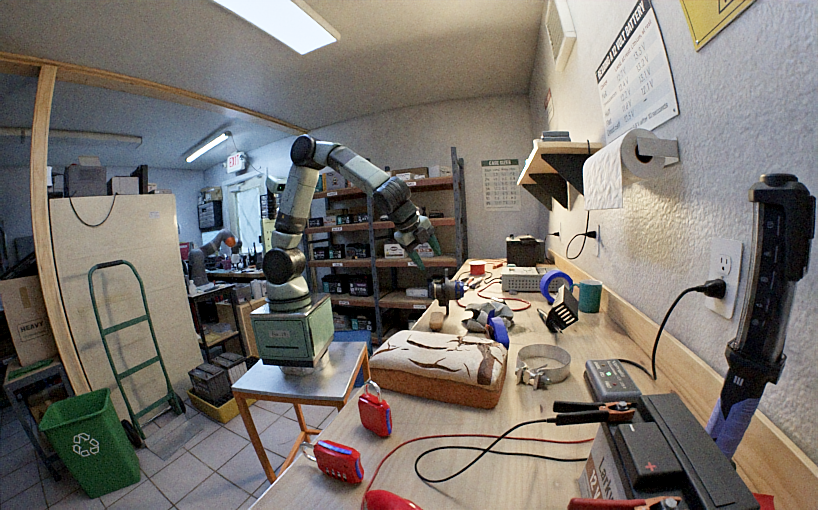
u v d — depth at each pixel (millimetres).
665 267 444
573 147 765
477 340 487
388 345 513
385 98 2374
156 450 1114
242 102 1971
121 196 1240
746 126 177
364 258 2672
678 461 120
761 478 114
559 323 671
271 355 832
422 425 391
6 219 1166
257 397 786
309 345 819
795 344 125
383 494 236
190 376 1575
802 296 121
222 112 1992
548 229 1953
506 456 307
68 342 880
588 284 762
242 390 784
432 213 2394
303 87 1948
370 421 373
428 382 452
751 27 108
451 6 1102
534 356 564
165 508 771
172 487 903
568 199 1295
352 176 699
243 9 874
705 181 291
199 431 1369
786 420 114
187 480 976
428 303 2423
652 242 498
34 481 520
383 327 2933
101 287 1141
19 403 989
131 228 1333
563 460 276
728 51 161
